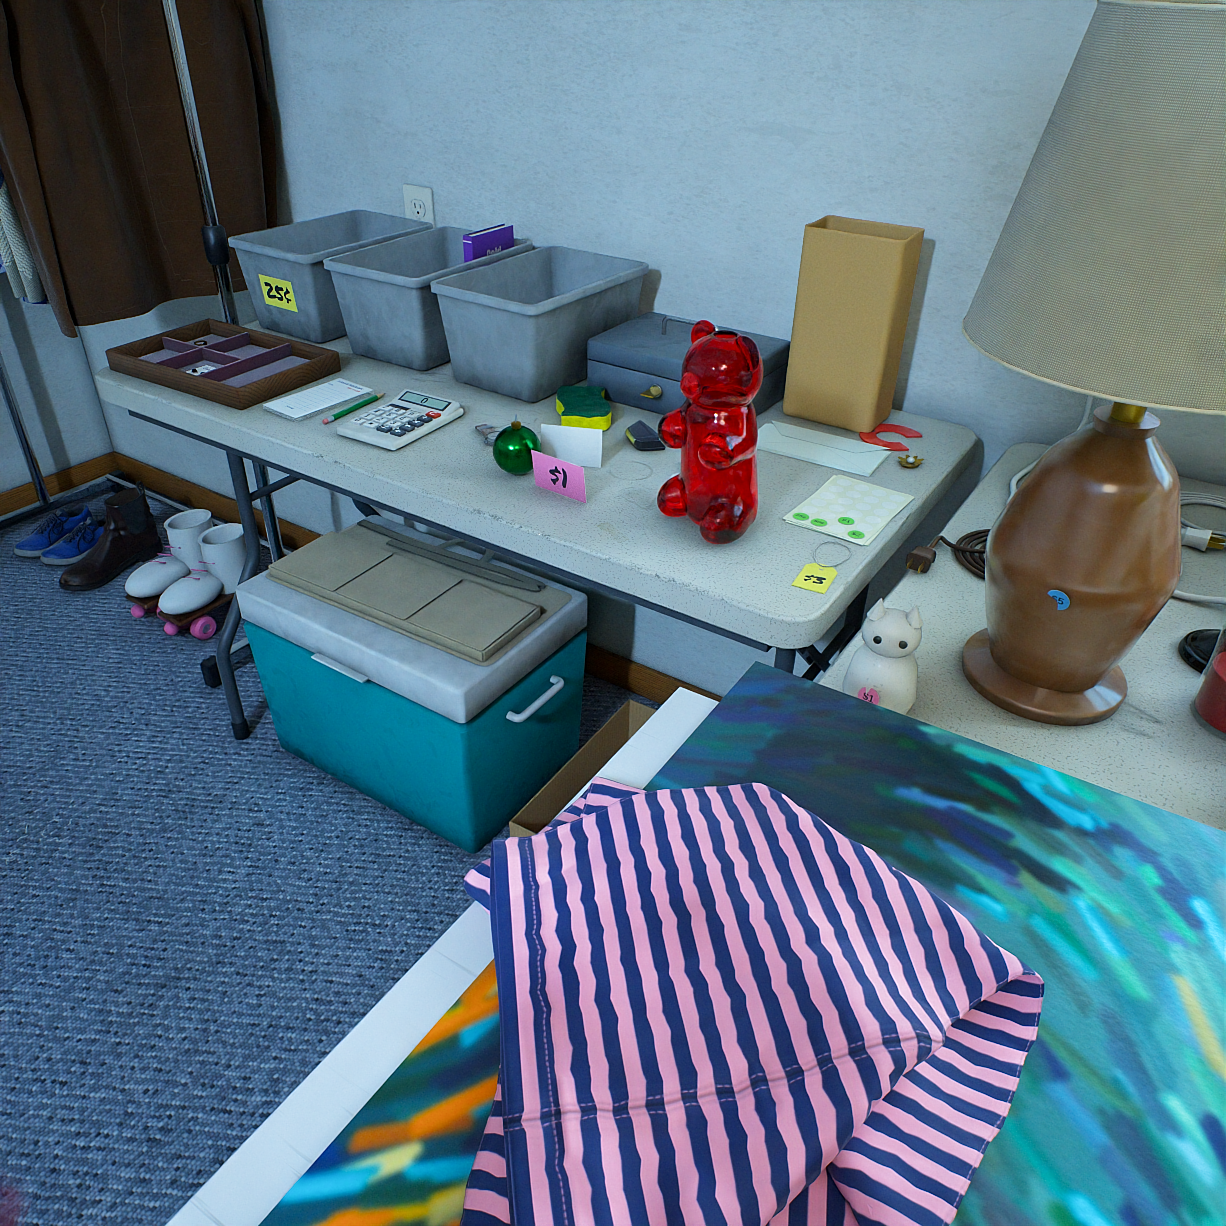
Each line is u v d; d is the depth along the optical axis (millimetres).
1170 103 579
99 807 1769
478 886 488
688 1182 367
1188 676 911
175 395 1447
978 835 535
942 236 1324
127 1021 1416
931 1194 364
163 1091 1330
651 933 463
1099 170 617
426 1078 414
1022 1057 424
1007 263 693
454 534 1243
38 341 2578
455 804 1631
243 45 1776
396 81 1705
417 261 1685
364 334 1564
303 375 1479
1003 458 1309
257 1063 1366
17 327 2523
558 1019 425
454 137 1691
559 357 1442
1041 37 1161
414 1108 403
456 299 1414
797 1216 369
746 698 632
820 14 1282
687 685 1973
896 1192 362
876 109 1297
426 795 1672
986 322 711
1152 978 461
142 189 1763
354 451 1294
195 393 1440
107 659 2138
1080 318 640
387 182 1820
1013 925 485
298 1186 377
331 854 1685
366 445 1310
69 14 1563
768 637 1001
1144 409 750
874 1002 411
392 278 1455
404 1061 420
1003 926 485
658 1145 381
